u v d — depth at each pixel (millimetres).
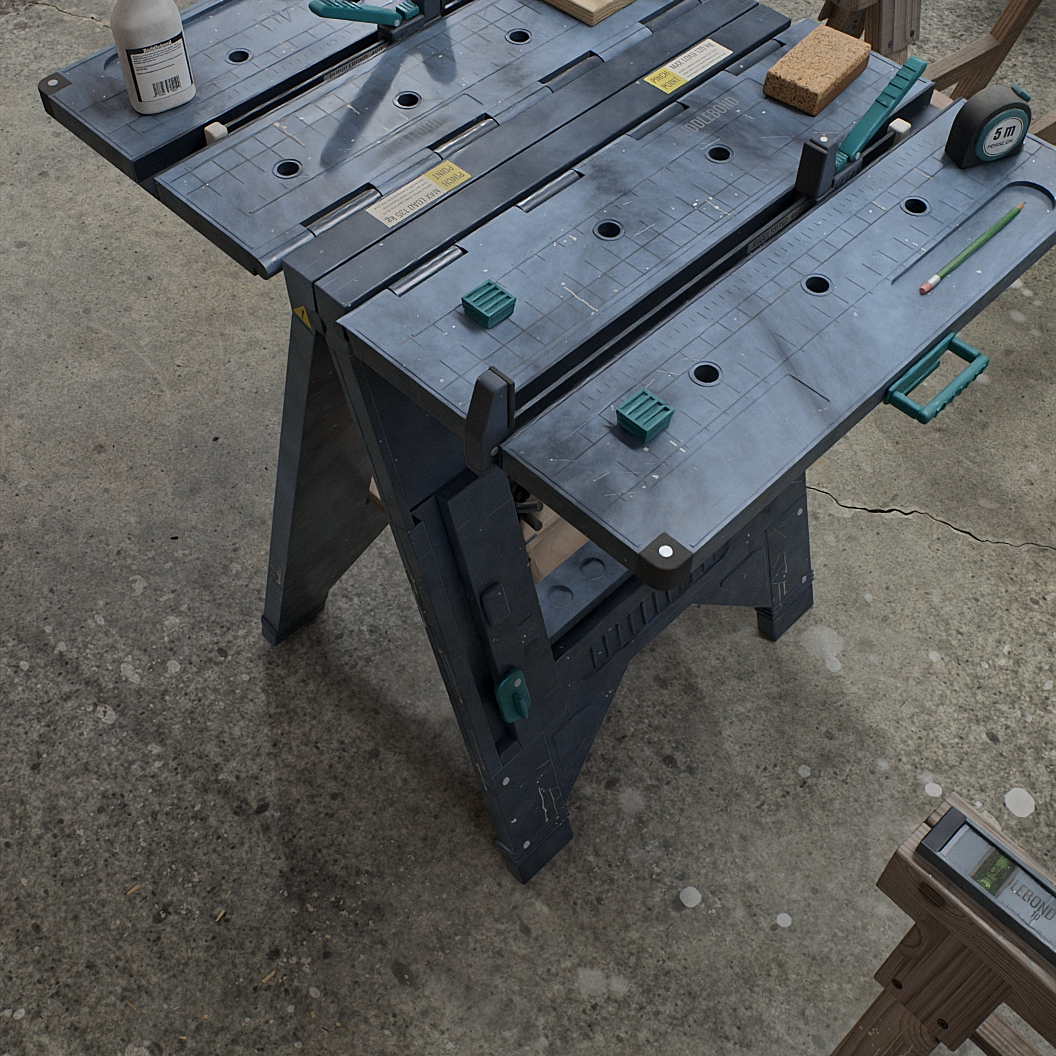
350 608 2047
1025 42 2992
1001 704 1964
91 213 2585
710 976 1716
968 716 1951
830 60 1337
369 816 1842
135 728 1916
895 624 2046
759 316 1155
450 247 1205
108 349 2367
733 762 1901
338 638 2014
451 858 1807
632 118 1320
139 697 1947
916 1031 1162
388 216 1225
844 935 1751
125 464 2209
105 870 1787
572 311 1154
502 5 1436
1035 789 1882
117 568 2084
